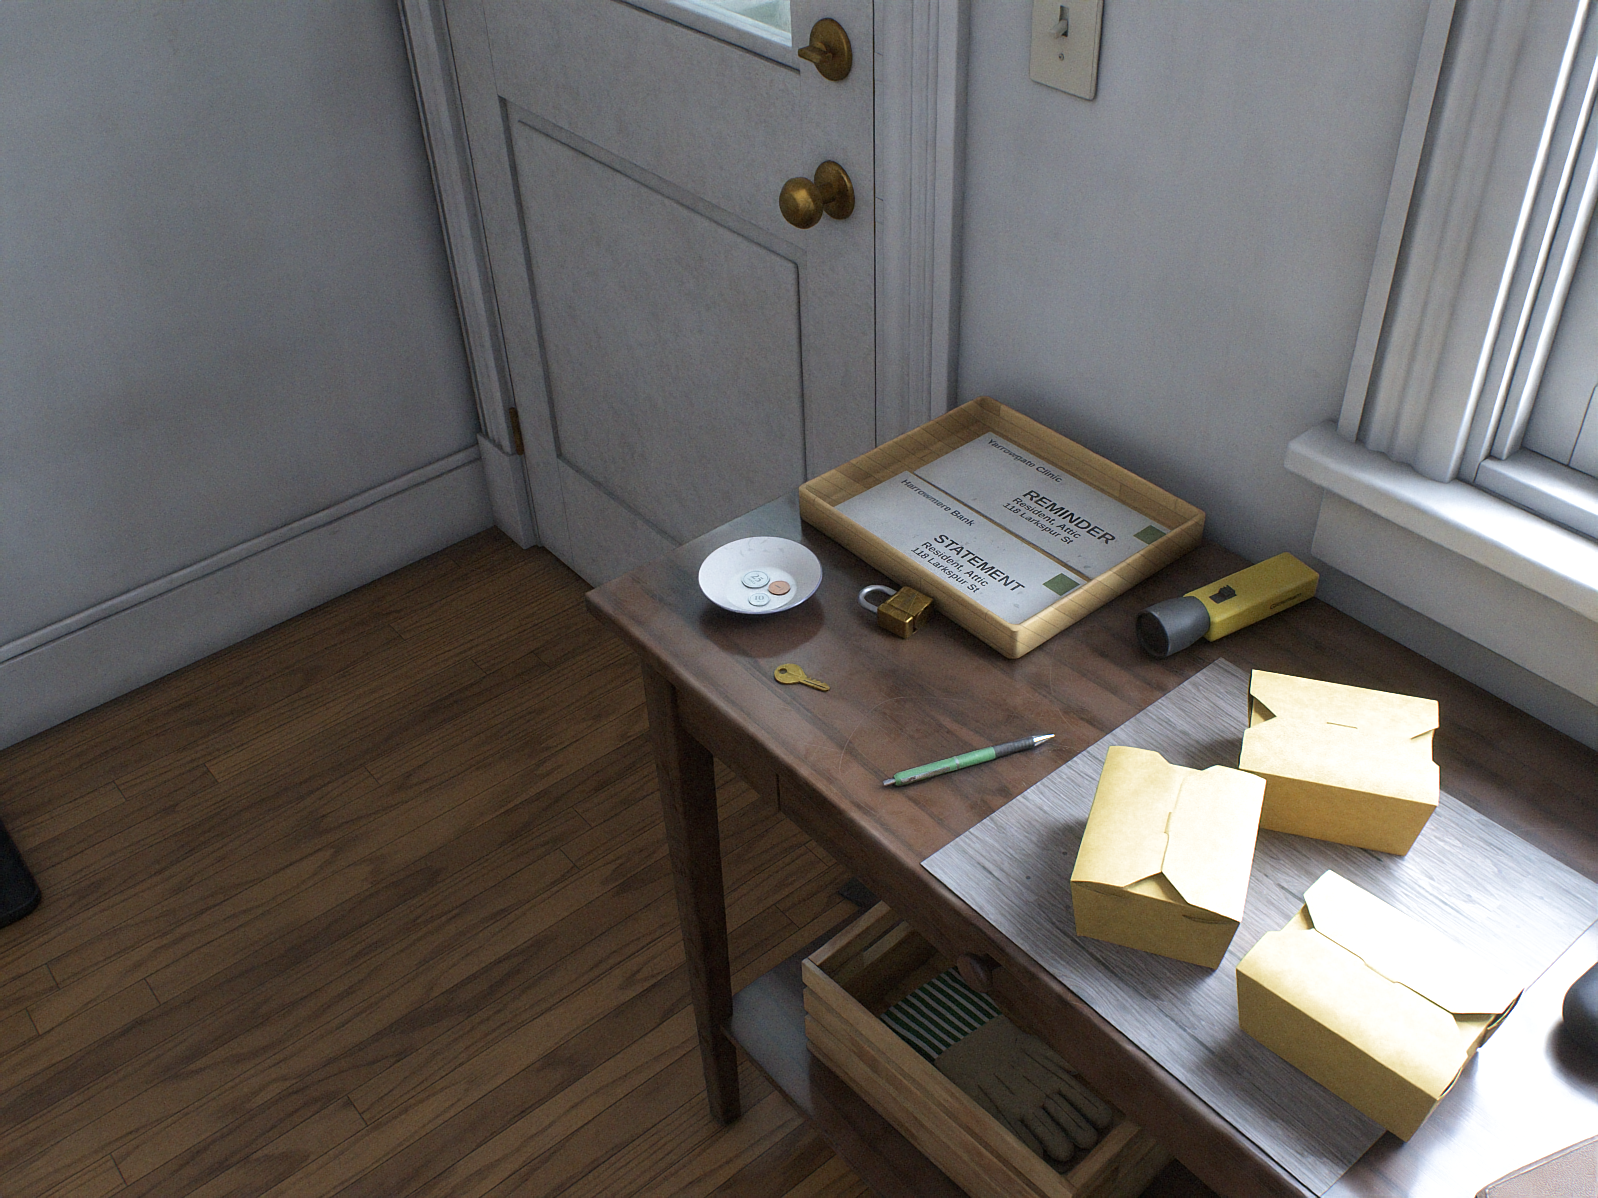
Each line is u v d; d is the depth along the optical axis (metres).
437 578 2.682
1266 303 1.242
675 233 1.929
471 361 2.582
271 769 2.320
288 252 2.312
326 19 2.183
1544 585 1.087
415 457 2.639
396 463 2.619
